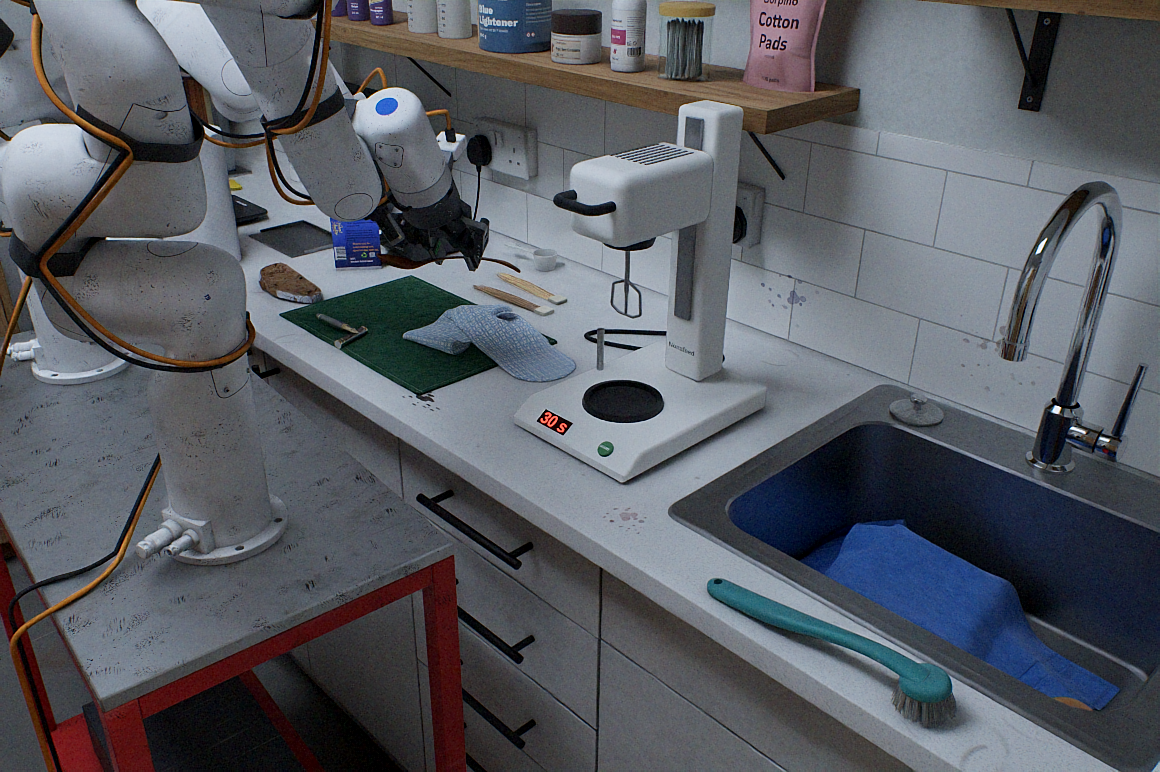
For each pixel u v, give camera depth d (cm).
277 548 102.2
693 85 131.4
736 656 100.7
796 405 132.7
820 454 123.9
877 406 132.1
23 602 236.6
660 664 110.5
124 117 79.1
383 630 163.1
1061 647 116.5
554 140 174.7
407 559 100.7
